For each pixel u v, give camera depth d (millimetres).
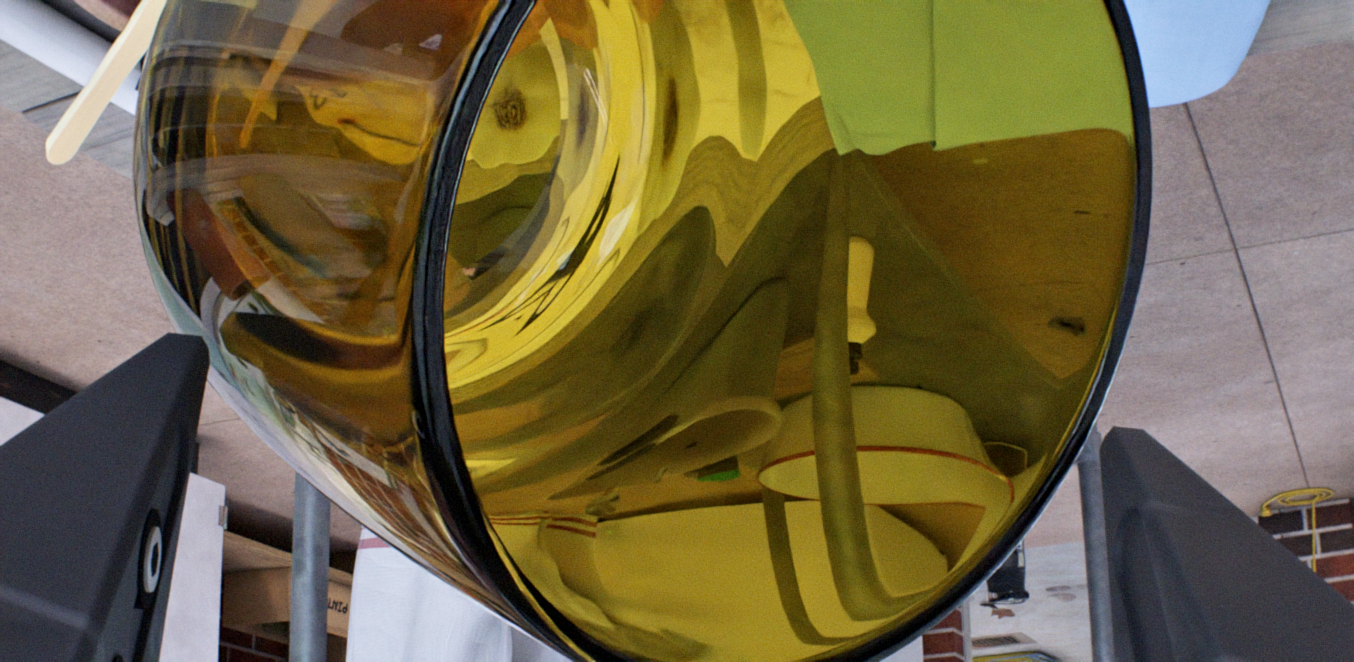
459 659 1552
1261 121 2290
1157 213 2591
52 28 455
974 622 5854
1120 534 154
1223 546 144
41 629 113
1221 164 2423
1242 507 4411
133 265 2719
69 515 126
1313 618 135
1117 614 151
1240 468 4033
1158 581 143
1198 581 138
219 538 3557
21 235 2589
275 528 4408
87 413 139
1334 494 4320
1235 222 2624
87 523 125
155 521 132
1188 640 134
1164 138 2344
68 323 2963
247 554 4159
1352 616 136
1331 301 2960
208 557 3512
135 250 2661
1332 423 3693
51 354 3116
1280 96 2218
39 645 112
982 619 5805
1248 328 3089
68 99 516
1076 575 5159
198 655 3425
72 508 127
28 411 3080
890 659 4305
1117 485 155
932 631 4771
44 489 128
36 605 116
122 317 2941
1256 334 3121
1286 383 3408
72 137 407
